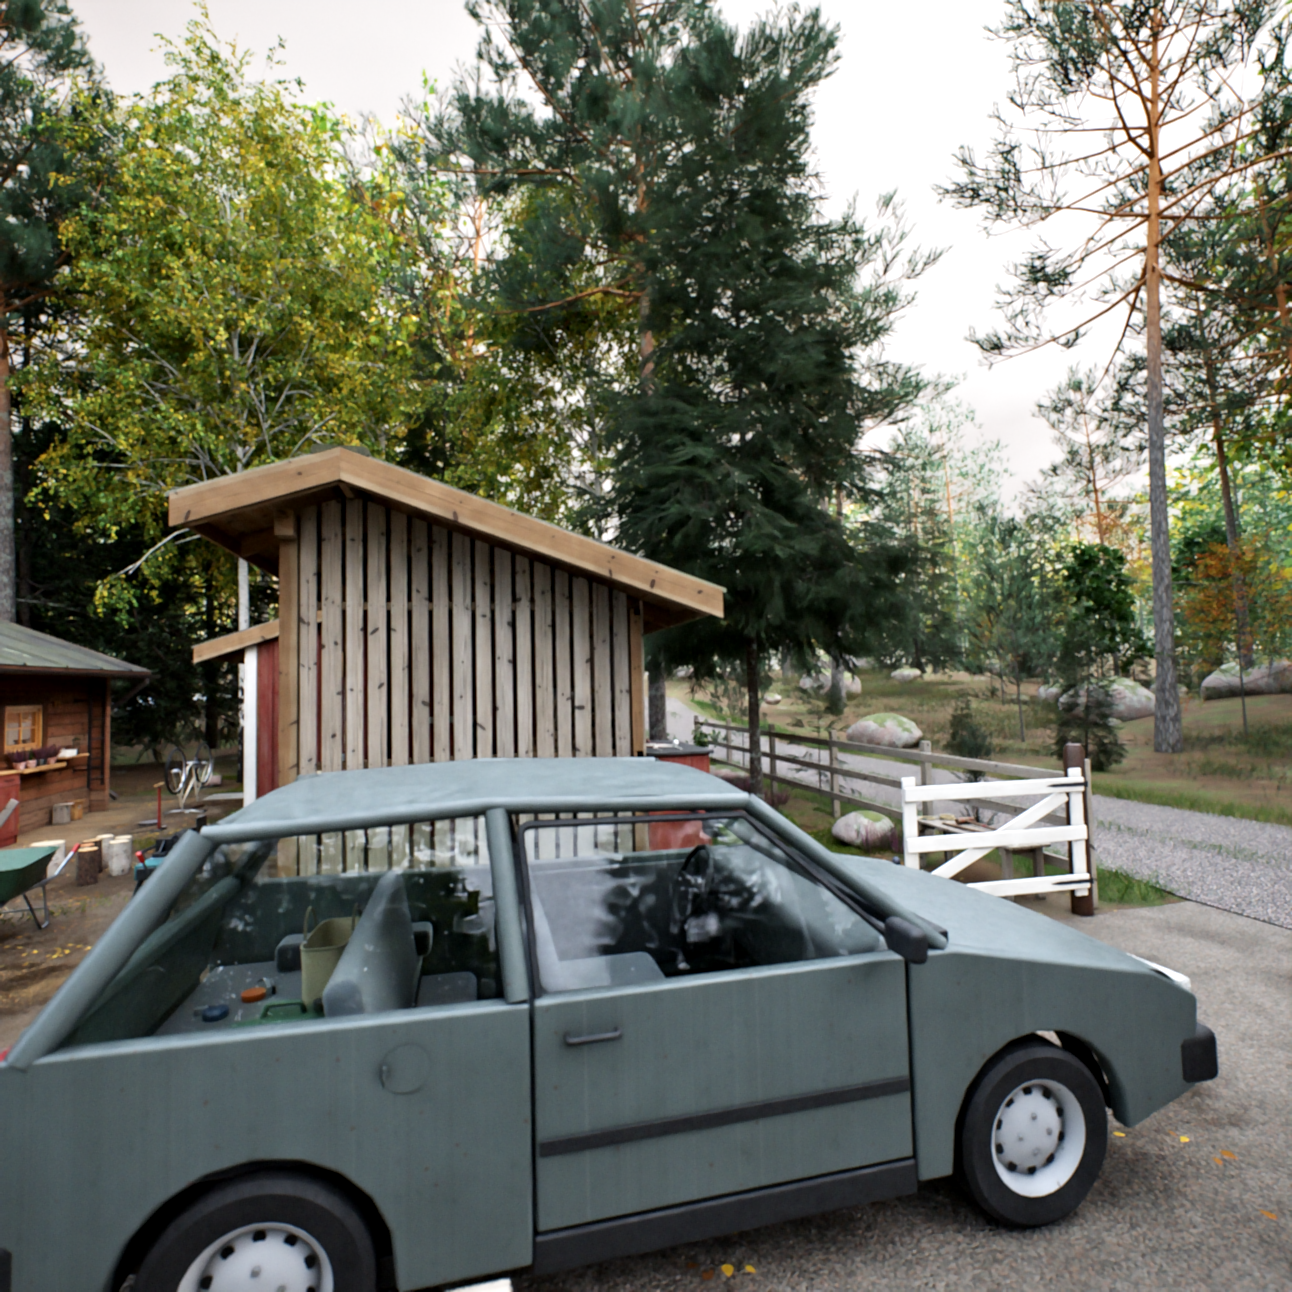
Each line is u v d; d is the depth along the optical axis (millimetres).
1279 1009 3643
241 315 12180
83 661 10154
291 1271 1760
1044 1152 2279
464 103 11552
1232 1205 2316
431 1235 1798
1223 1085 2988
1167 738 13729
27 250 12463
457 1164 1823
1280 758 11814
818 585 8184
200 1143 1691
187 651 17738
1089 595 24345
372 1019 1809
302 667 4116
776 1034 2047
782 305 7956
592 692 4950
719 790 2358
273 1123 1730
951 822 6391
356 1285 1765
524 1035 1881
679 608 5124
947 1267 2100
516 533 4077
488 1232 1830
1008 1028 2225
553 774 2494
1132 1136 2673
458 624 4337
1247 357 15029
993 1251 2154
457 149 13311
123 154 13883
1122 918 5053
